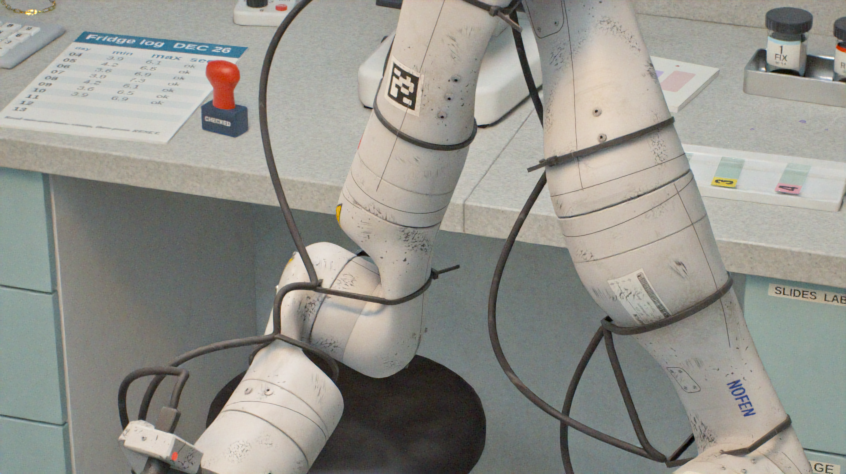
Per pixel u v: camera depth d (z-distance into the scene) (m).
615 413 3.453
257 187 2.732
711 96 2.926
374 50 2.912
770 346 2.656
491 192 2.687
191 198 3.261
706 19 3.135
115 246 3.051
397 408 2.961
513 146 2.794
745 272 2.603
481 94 2.811
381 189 1.652
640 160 1.581
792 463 1.643
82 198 2.940
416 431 2.914
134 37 3.059
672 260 1.590
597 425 3.471
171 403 1.596
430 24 1.585
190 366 3.343
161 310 3.219
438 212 1.672
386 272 1.678
